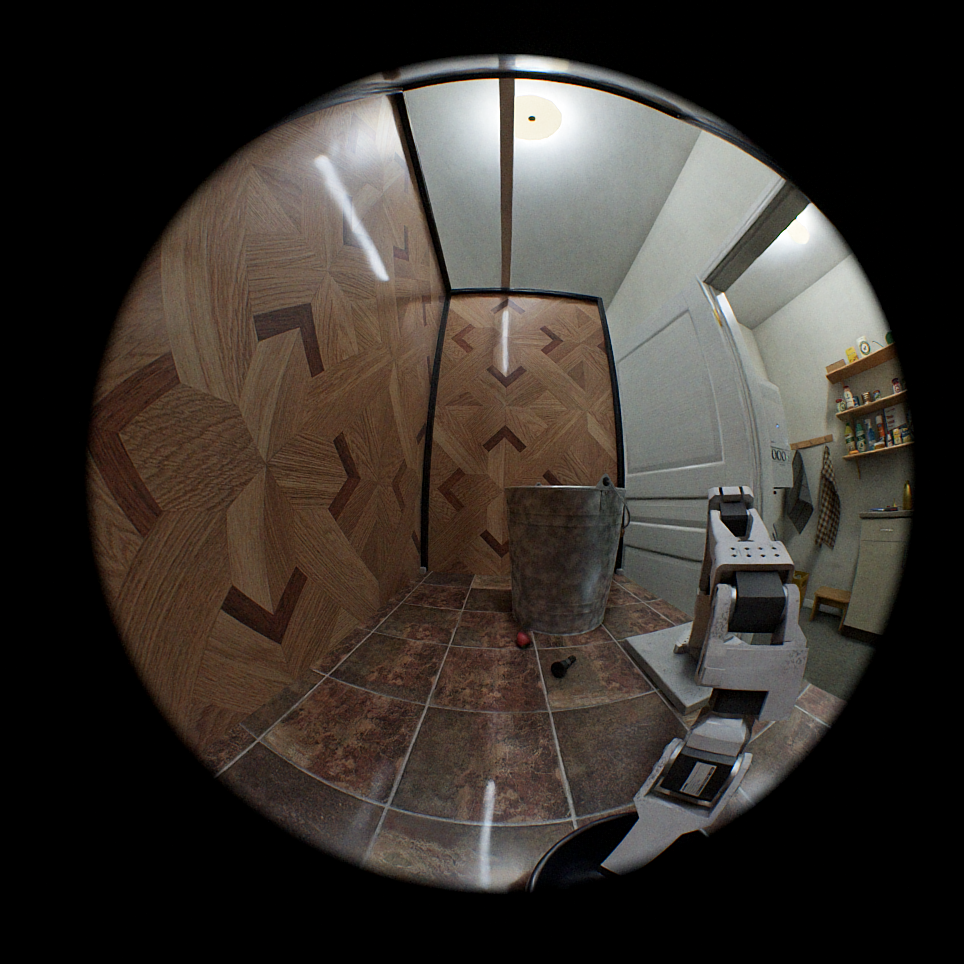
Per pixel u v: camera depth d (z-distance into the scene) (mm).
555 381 803
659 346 1040
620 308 1644
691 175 343
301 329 205
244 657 107
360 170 149
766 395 993
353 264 261
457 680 250
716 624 75
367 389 397
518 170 676
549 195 843
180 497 79
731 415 670
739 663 53
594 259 1336
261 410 172
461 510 765
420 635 357
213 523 114
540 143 472
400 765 102
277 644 160
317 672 195
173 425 69
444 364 814
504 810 65
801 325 762
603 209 873
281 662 155
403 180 272
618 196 740
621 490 398
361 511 399
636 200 726
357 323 324
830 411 682
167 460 66
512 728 168
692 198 455
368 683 209
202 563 94
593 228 1050
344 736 115
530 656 314
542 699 215
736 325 667
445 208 952
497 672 273
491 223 1101
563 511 378
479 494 769
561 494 379
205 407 101
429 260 580
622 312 1624
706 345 740
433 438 788
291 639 185
